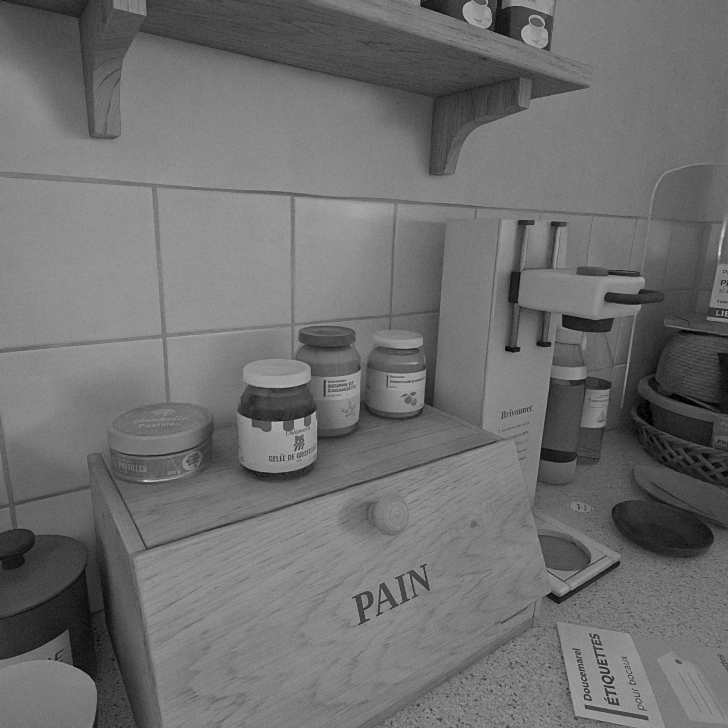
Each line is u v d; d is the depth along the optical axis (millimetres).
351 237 664
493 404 683
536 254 664
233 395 618
